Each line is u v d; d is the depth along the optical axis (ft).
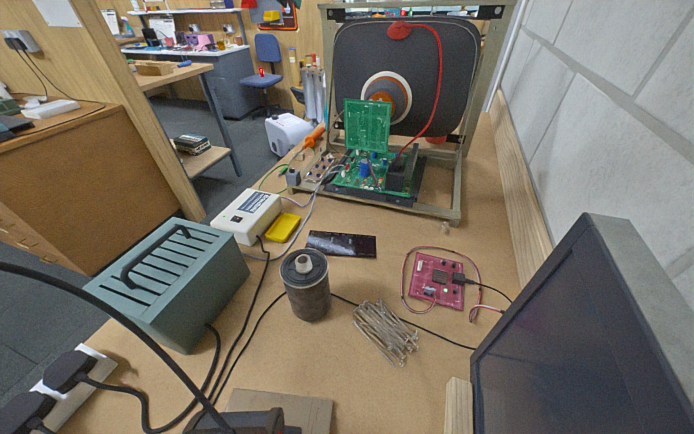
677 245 0.797
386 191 2.250
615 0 1.405
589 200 1.259
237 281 1.663
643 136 1.017
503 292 1.638
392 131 2.620
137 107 4.408
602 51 1.424
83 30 3.633
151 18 11.083
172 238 1.521
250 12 9.810
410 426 1.151
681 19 0.960
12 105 4.049
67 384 1.180
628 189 1.034
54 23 3.729
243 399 1.214
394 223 2.152
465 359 1.351
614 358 0.492
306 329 1.497
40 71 4.285
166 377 1.330
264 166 8.089
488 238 1.992
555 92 1.912
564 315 0.665
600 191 1.194
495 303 1.583
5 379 3.714
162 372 1.348
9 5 3.809
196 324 1.397
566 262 0.705
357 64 2.246
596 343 0.542
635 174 1.015
